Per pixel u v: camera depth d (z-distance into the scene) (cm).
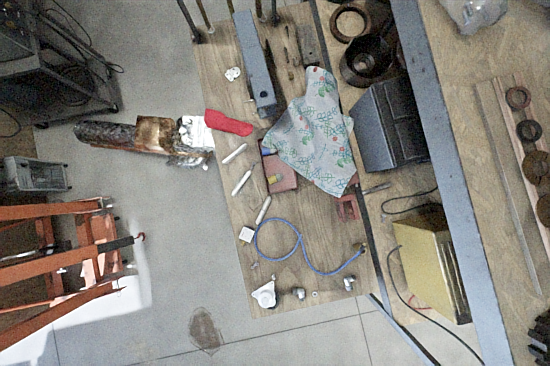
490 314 33.5
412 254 63.1
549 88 33.2
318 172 68.2
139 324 160.0
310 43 71.8
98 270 148.6
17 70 104.5
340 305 159.1
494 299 32.2
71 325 160.4
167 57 167.9
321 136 64.0
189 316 159.9
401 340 157.7
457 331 157.6
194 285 160.7
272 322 159.1
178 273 161.2
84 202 143.8
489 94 32.4
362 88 74.1
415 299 71.1
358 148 73.3
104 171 164.8
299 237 70.6
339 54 74.6
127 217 163.2
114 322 160.2
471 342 157.2
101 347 159.6
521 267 32.2
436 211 72.2
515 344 31.8
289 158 70.8
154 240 162.3
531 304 32.0
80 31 169.4
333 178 62.2
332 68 74.5
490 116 32.2
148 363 158.8
